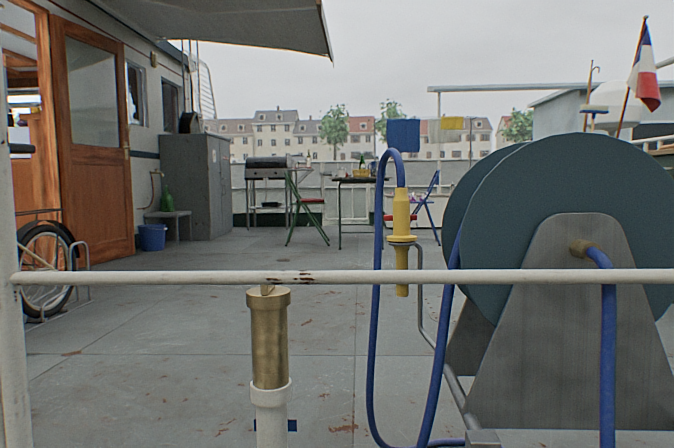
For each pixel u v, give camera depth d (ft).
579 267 2.144
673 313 7.636
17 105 21.005
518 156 2.158
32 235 7.464
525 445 3.953
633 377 2.180
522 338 2.189
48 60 11.475
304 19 12.968
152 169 17.072
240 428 4.289
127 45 15.293
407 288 2.973
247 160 21.020
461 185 2.682
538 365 2.197
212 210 18.079
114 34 14.499
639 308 2.148
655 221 2.156
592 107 14.069
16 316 1.954
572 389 2.200
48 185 11.777
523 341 2.190
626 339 2.165
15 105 20.999
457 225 2.704
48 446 4.041
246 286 10.018
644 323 2.154
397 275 1.850
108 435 4.202
